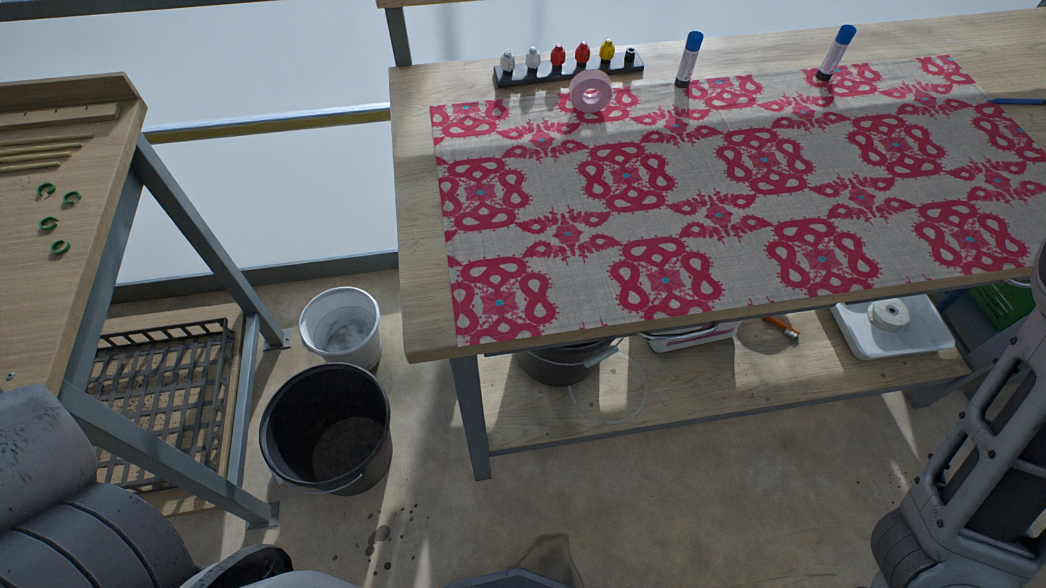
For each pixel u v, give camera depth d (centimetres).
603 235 79.4
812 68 101.6
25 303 76.0
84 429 81.1
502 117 93.4
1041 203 83.5
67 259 80.2
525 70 98.9
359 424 153.7
